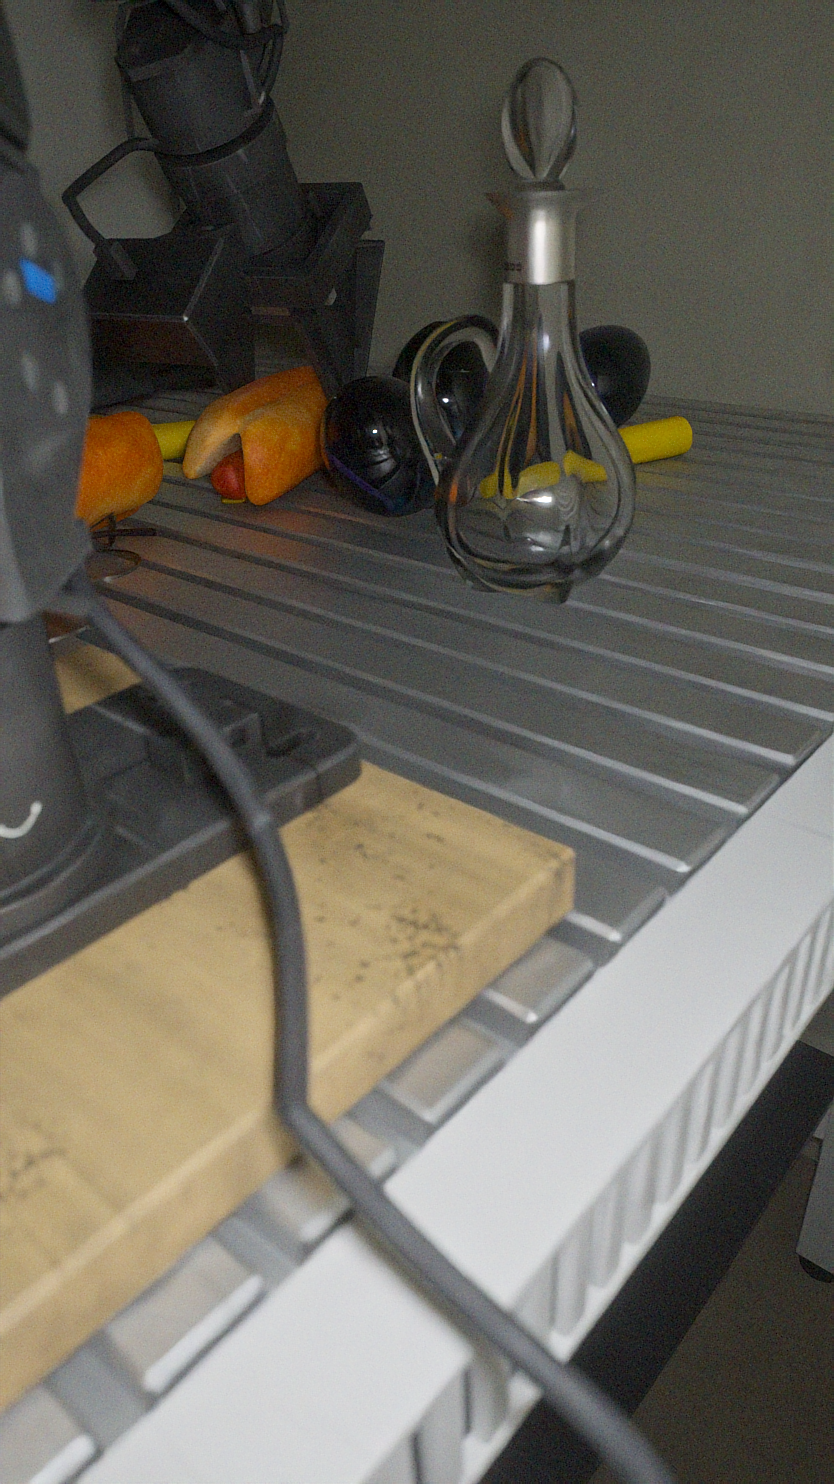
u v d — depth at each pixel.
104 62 0.883
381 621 0.389
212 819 0.223
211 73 0.423
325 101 0.949
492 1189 0.174
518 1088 0.193
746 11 0.682
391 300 0.993
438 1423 0.152
